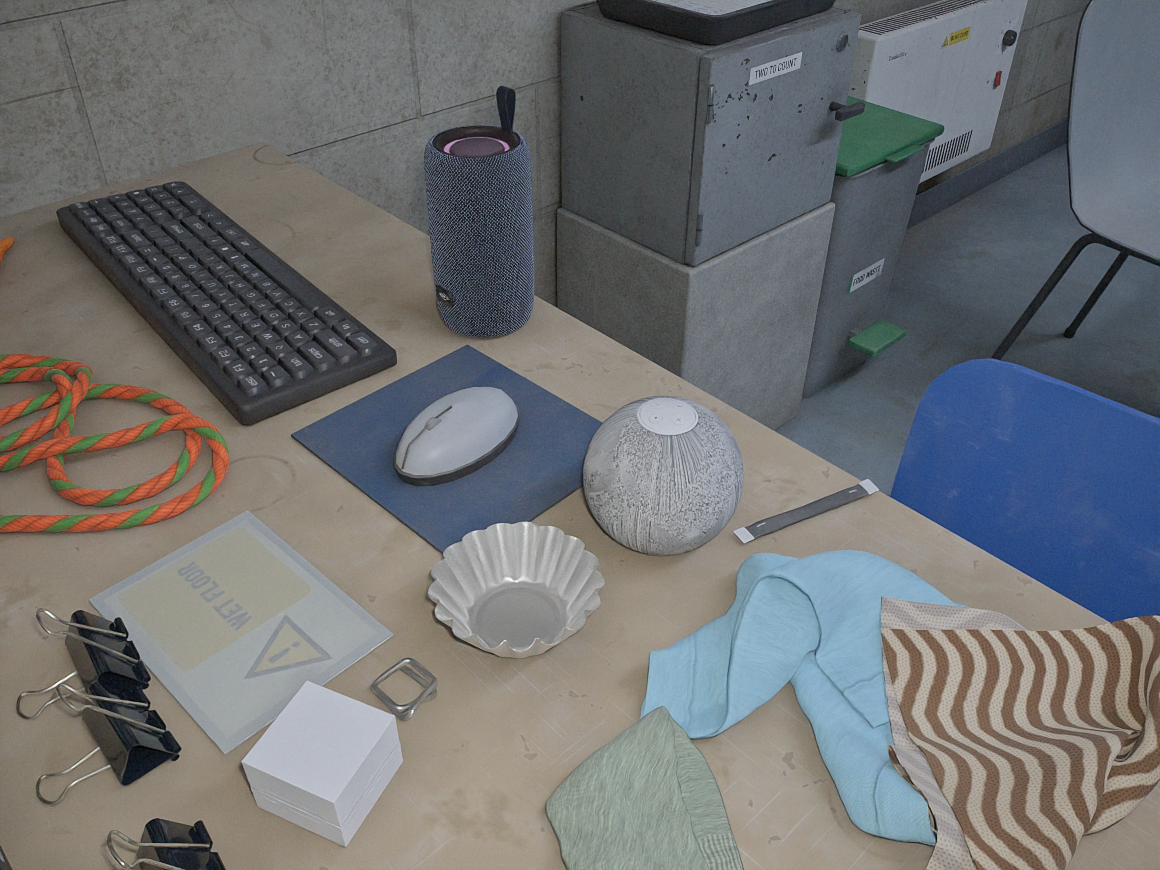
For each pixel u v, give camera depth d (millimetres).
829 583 533
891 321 2268
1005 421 702
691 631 571
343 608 580
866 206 1786
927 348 2178
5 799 480
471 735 514
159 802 481
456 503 654
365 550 622
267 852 461
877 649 540
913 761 477
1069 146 1630
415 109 1393
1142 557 667
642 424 581
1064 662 543
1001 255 2536
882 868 457
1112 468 663
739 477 595
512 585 597
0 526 625
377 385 766
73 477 676
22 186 1079
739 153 1449
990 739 505
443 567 570
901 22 2035
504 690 537
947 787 467
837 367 2047
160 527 637
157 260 877
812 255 1723
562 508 655
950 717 514
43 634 565
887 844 466
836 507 654
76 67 1061
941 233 2633
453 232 757
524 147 747
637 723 505
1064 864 434
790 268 1691
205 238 921
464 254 766
